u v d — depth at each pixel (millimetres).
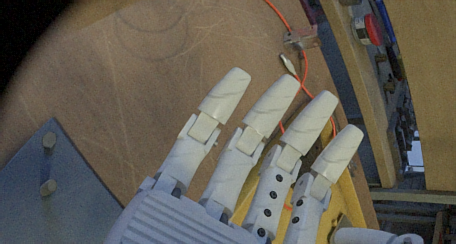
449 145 621
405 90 947
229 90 107
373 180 858
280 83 116
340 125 506
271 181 125
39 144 126
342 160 139
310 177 139
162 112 220
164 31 197
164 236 58
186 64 229
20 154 115
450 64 463
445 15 380
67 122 149
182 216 70
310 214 133
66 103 144
